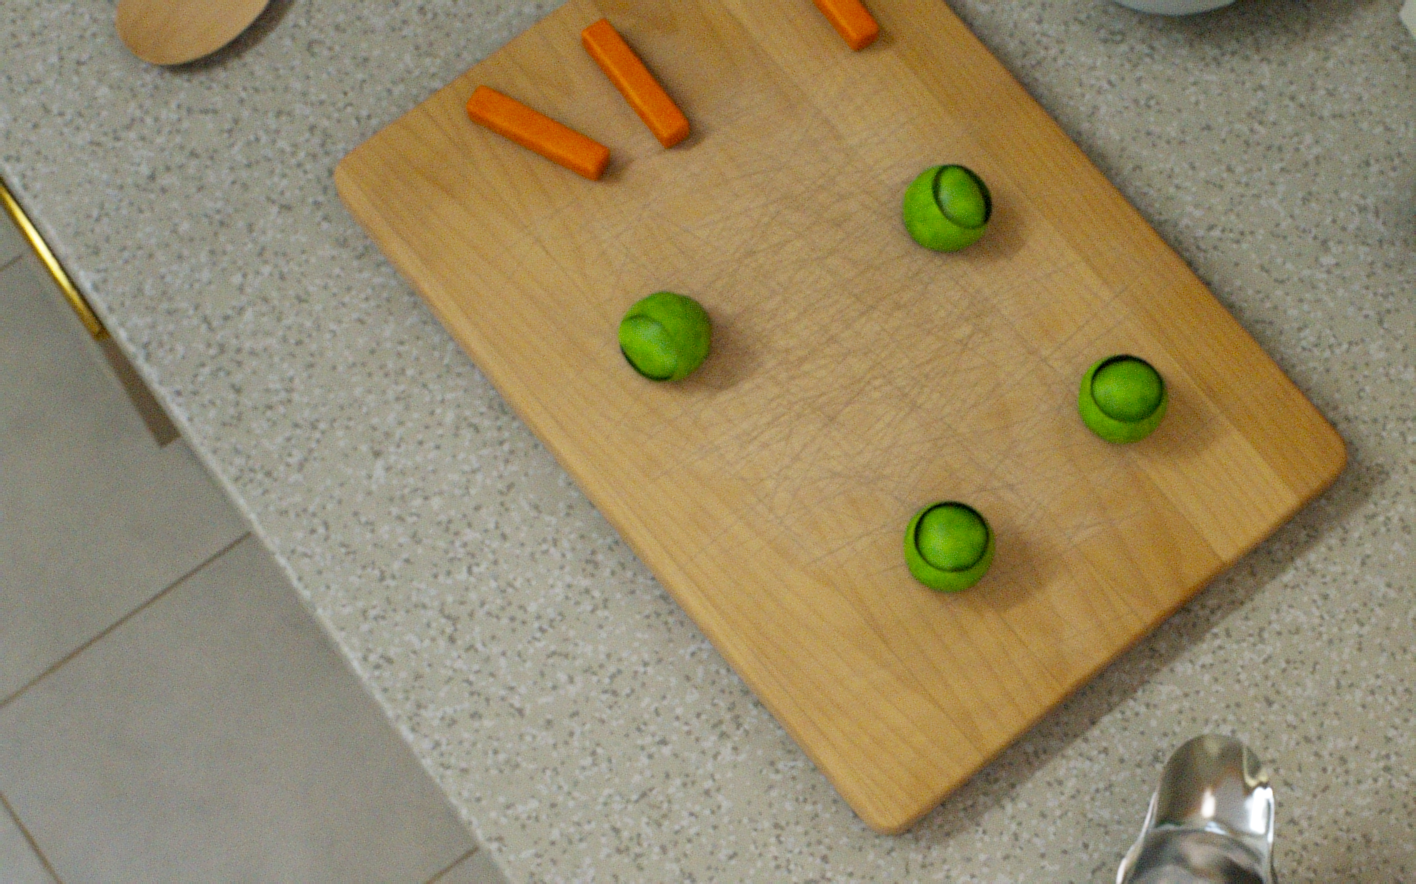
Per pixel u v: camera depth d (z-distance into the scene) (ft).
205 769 6.274
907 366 3.491
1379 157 3.734
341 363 3.469
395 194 3.458
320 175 3.527
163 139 3.511
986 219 3.528
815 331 3.486
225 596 6.379
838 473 3.444
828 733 3.361
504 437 3.473
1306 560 3.575
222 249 3.485
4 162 3.476
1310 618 3.556
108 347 5.505
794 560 3.409
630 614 3.439
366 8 3.594
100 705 6.276
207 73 3.542
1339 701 3.534
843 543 3.423
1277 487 3.517
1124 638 3.441
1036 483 3.475
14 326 6.469
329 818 6.286
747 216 3.513
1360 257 3.692
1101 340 3.535
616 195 3.497
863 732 3.367
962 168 3.506
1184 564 3.475
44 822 6.192
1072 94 3.696
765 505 3.421
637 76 3.499
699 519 3.406
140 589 6.355
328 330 3.477
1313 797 3.498
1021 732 3.406
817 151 3.548
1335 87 3.752
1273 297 3.660
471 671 3.394
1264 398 3.545
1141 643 3.518
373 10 3.594
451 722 3.375
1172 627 3.528
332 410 3.452
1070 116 3.687
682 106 3.539
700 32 3.569
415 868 6.285
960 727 3.385
